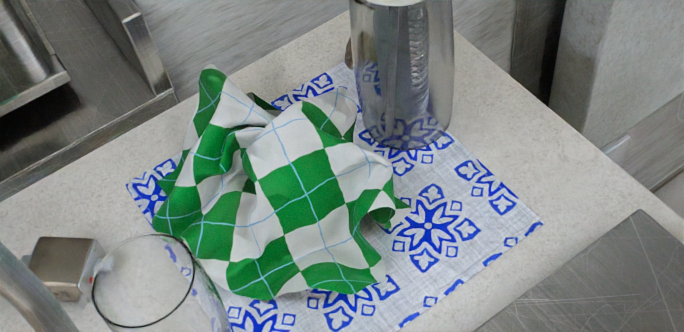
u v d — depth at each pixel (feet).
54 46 2.639
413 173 2.170
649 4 3.553
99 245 2.053
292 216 1.967
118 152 2.326
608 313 1.752
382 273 1.963
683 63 4.273
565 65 3.864
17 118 2.451
